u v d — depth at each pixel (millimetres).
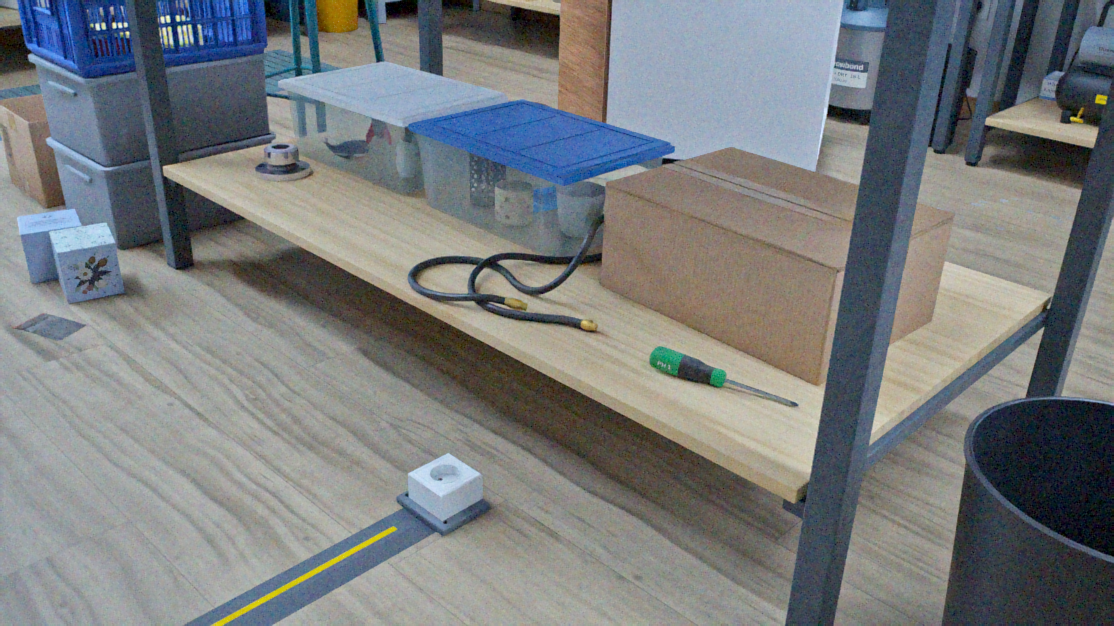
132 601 1163
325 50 3867
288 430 1493
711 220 1271
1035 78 3120
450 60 3774
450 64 3714
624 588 1207
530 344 1295
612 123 2438
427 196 1785
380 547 1251
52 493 1340
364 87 1878
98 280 1857
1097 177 1353
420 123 1671
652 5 2292
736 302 1276
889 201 857
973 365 1318
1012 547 858
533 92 3372
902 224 872
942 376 1251
